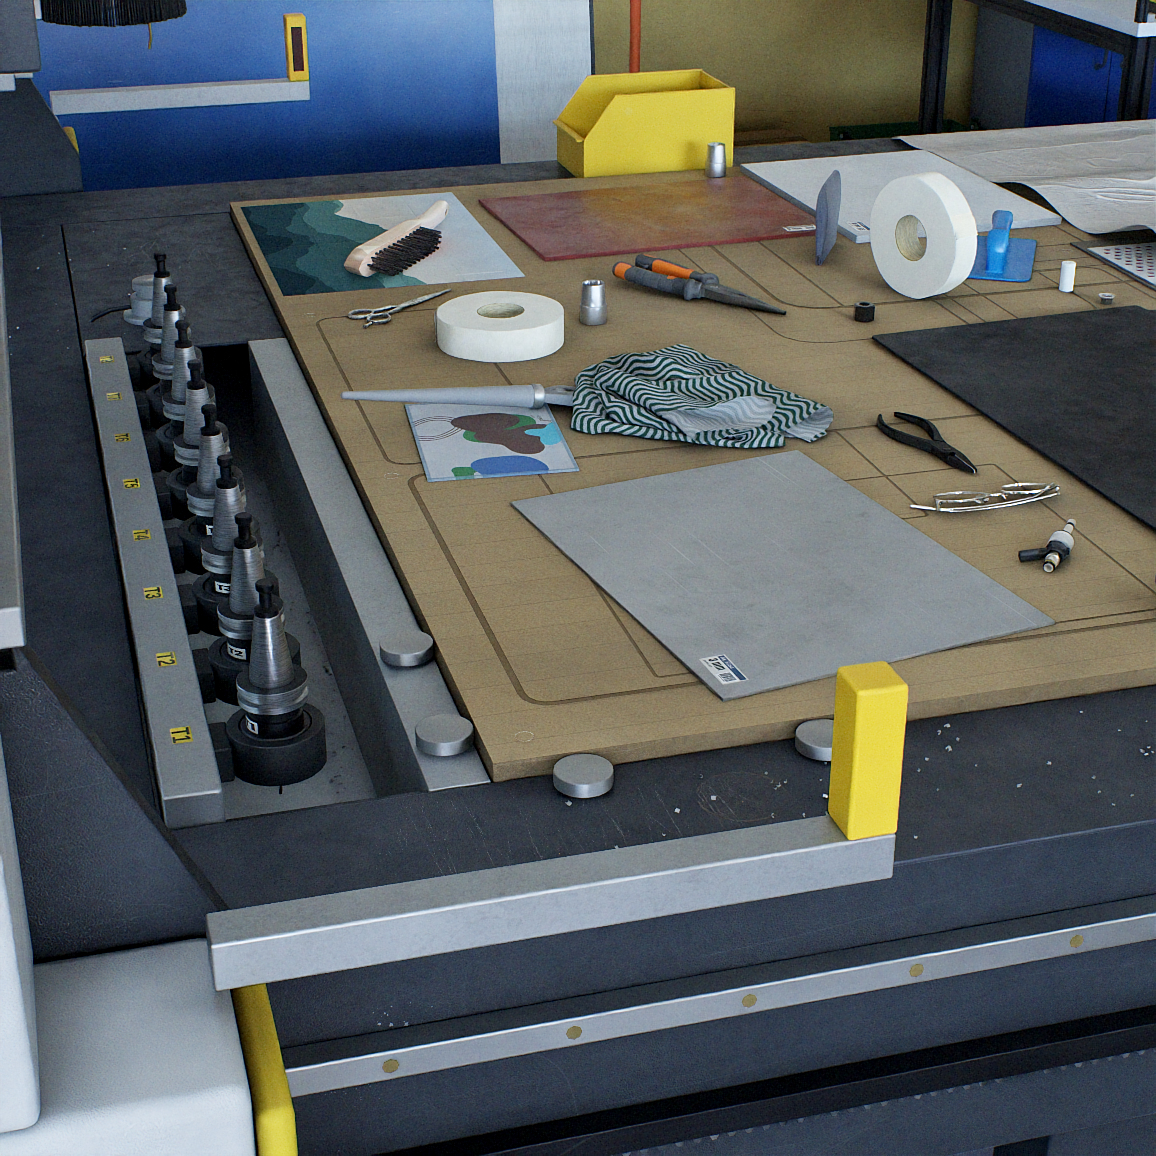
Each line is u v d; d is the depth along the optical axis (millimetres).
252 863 1274
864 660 1491
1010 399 1994
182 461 1772
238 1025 1049
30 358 2167
